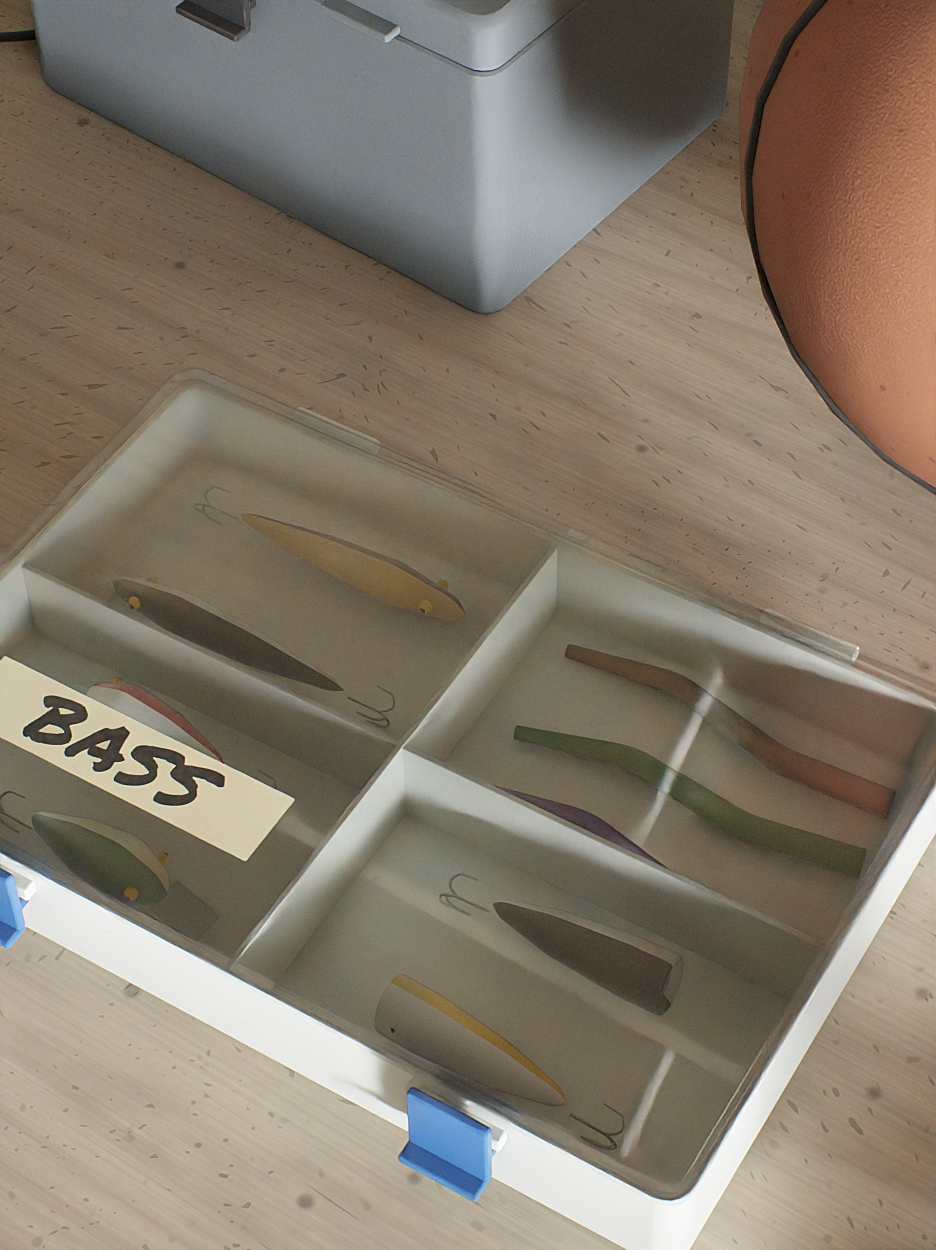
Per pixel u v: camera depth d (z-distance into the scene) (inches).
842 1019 27.40
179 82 35.61
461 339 34.38
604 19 33.04
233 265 35.40
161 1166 26.34
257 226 35.93
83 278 35.26
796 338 28.64
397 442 33.12
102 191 36.46
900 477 32.62
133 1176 26.27
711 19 35.53
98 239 35.79
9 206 36.27
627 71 34.24
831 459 32.84
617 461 32.86
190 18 33.55
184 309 34.82
